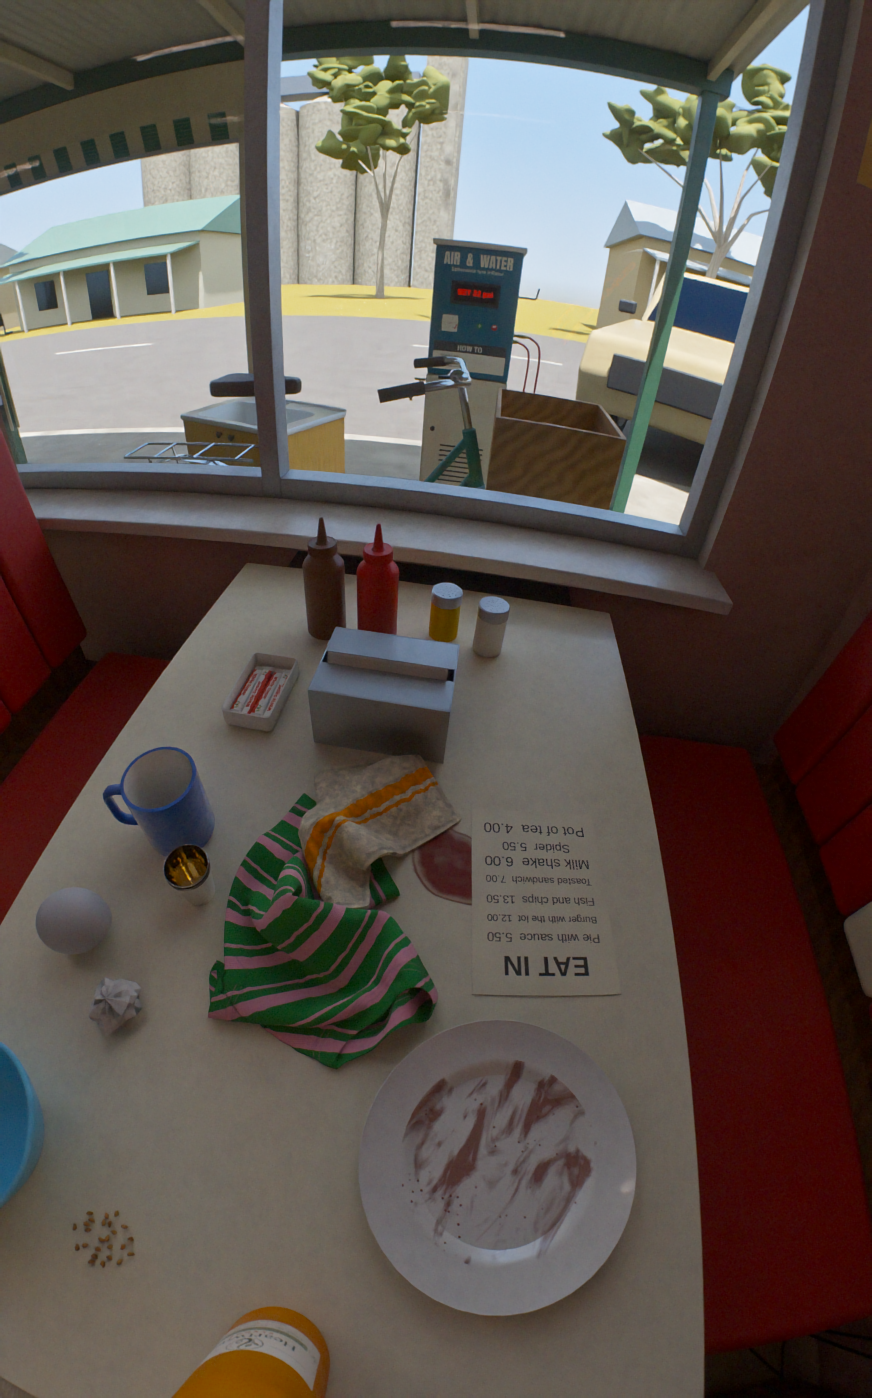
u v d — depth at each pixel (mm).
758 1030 626
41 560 948
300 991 414
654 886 526
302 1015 390
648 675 1174
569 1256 263
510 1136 340
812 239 562
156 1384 176
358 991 416
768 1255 394
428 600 906
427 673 616
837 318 628
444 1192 306
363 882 501
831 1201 429
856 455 763
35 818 796
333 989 424
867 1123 537
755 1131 518
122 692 1055
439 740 611
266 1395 125
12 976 381
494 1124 347
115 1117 316
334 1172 314
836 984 722
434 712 582
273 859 510
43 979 387
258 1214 283
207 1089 348
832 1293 340
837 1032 657
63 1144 289
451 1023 413
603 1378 201
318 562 718
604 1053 396
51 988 382
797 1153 487
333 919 423
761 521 889
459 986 439
